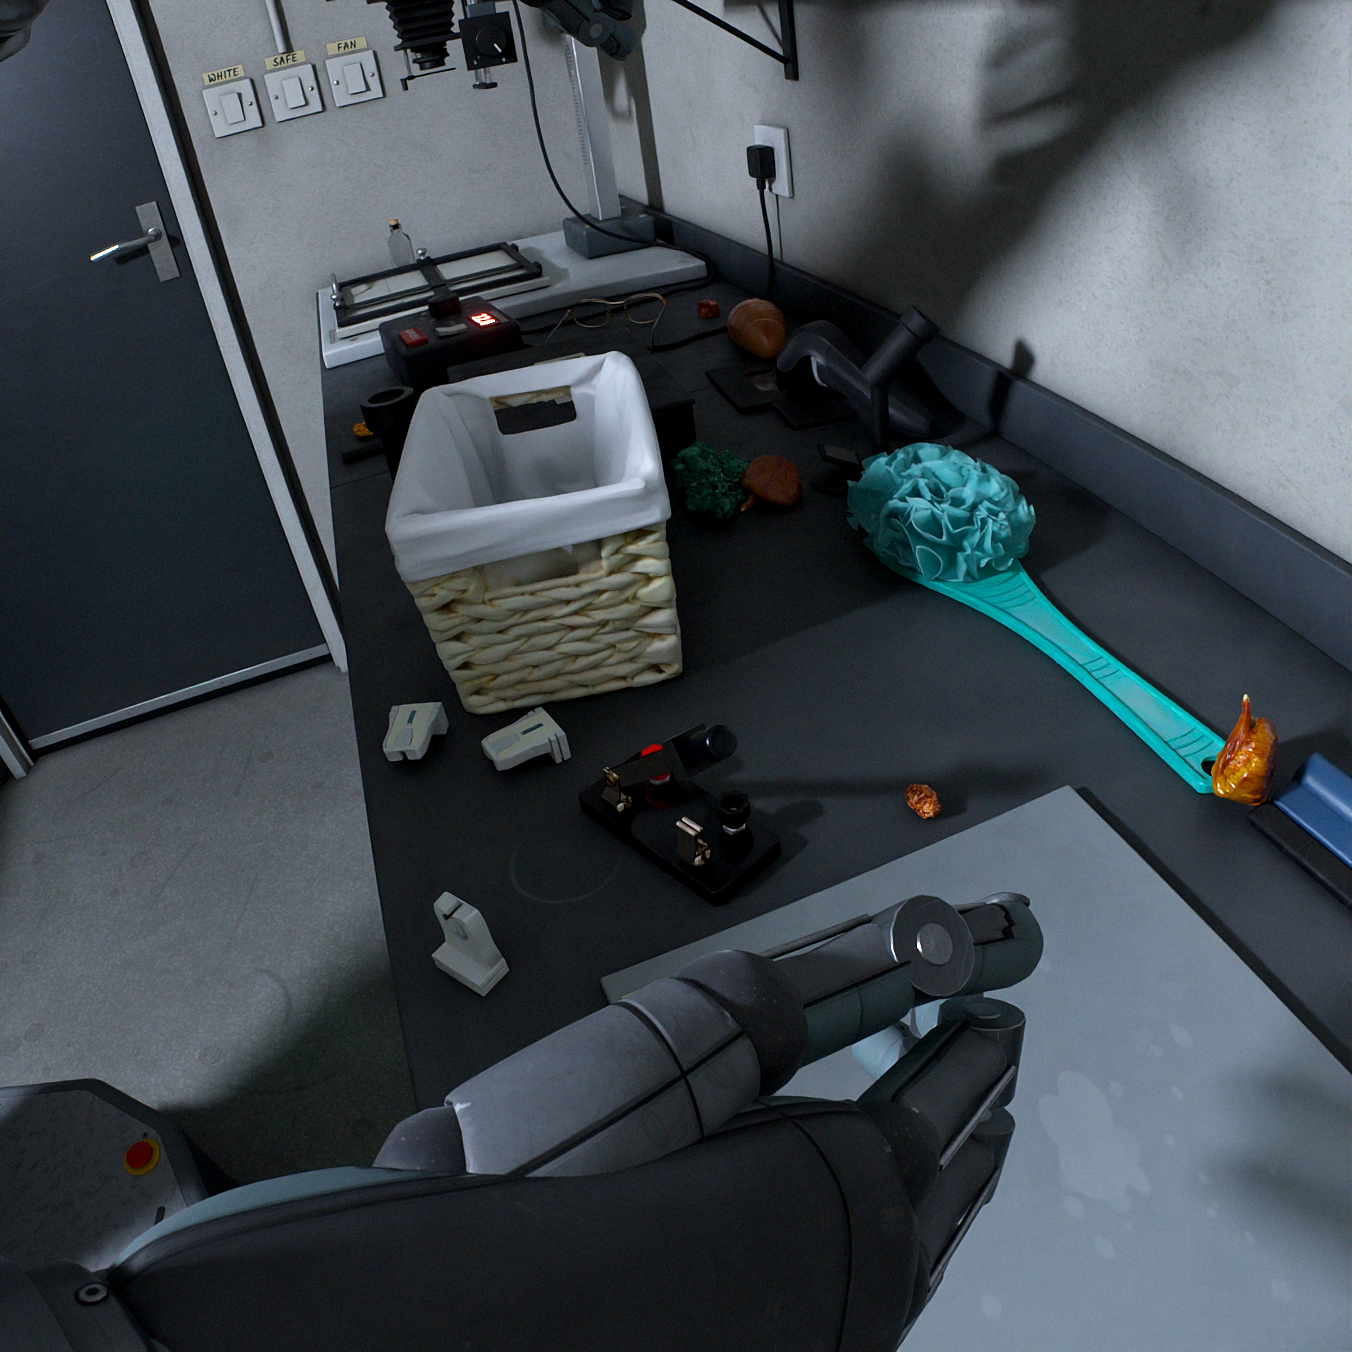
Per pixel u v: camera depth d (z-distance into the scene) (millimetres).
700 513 783
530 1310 107
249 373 1760
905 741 544
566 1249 113
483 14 1187
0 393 1639
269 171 1553
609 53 480
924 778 519
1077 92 605
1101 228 640
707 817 502
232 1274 99
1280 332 523
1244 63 471
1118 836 457
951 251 832
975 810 496
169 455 1836
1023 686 568
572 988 441
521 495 720
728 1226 123
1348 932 399
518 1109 129
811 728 562
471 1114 129
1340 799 433
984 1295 302
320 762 1943
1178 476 637
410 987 451
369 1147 1262
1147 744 515
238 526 1974
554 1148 125
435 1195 116
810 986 164
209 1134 1292
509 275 1369
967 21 681
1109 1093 355
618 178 1713
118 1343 88
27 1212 944
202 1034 1436
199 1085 1361
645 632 591
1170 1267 297
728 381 995
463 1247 109
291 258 1655
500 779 560
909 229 883
